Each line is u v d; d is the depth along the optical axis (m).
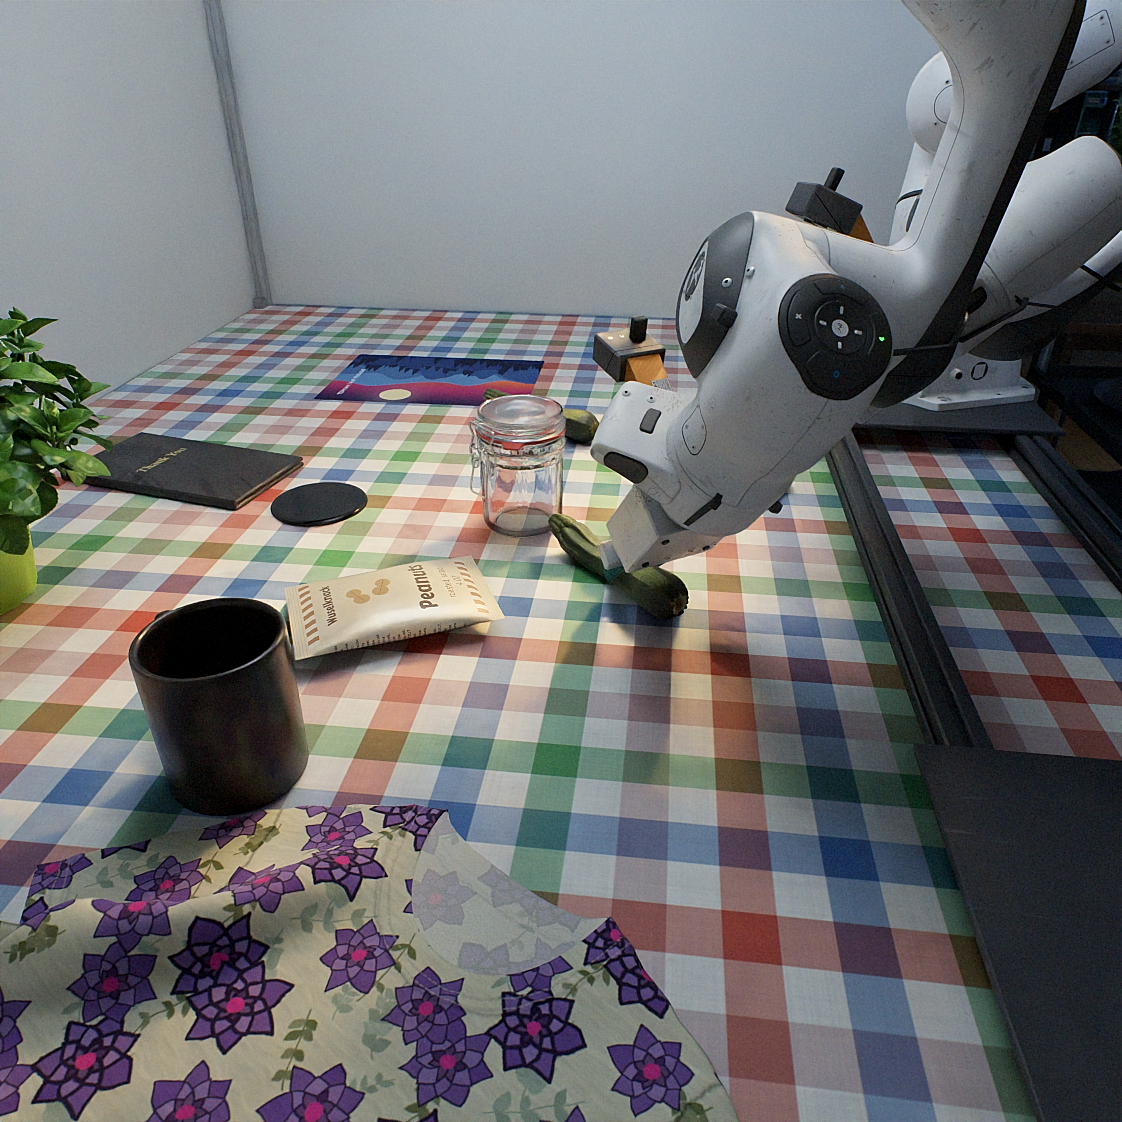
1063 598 0.766
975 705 0.639
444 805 0.552
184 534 0.861
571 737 0.607
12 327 0.663
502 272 1.572
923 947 0.466
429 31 1.396
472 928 0.472
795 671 0.673
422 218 1.541
